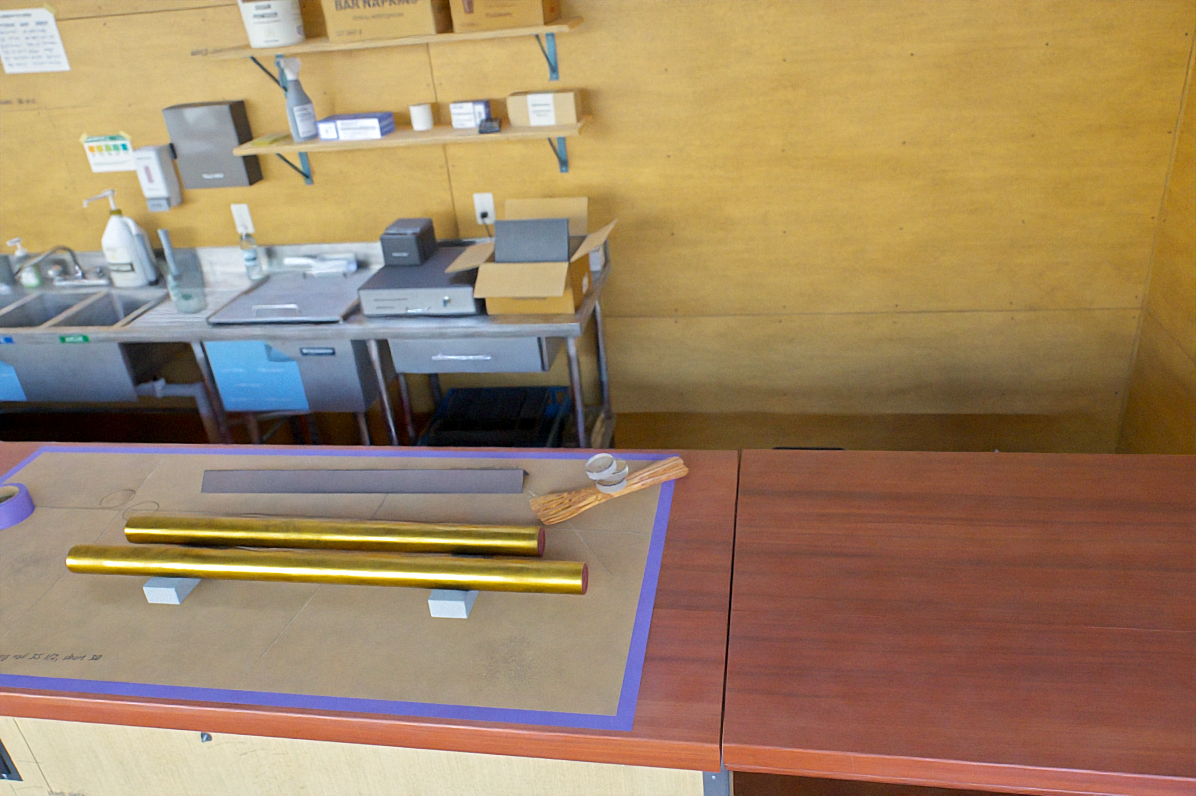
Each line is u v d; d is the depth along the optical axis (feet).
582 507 5.440
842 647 4.256
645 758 3.943
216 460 6.407
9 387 11.339
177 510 5.866
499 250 9.986
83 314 11.496
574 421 10.346
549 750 4.023
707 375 11.829
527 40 10.274
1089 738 3.689
